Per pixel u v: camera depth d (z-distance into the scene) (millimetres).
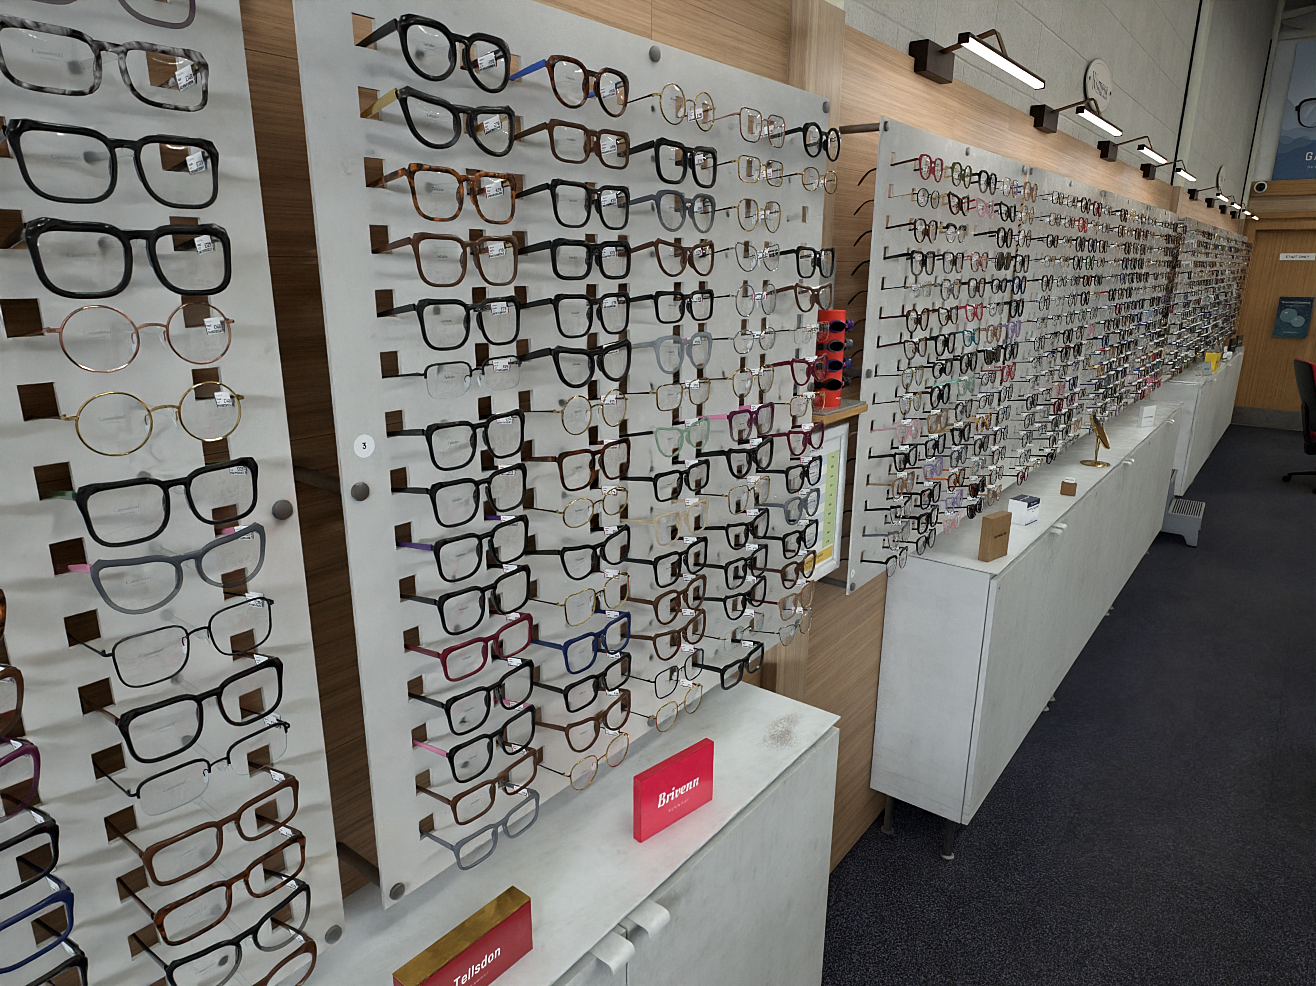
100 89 619
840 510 1864
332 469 954
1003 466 2529
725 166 1250
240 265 719
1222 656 3836
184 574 726
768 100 1310
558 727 1097
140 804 730
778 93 1329
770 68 1509
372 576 880
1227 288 7809
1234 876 2457
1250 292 9104
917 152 1787
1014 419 2754
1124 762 3015
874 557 1986
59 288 569
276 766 828
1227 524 5786
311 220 885
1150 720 3294
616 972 1006
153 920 699
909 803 2778
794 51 1537
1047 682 3030
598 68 1012
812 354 1568
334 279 790
